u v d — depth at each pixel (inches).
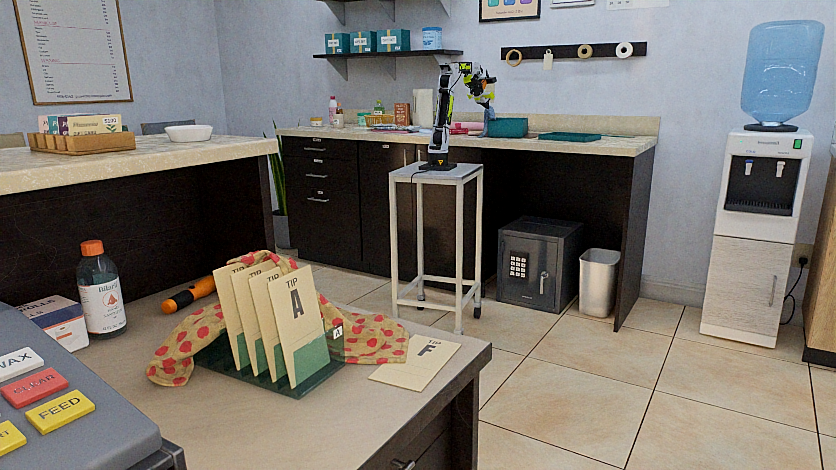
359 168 126.91
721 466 67.93
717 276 98.10
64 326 34.70
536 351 97.03
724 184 94.08
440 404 30.86
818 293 86.77
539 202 126.94
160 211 44.80
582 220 122.58
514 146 103.84
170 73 159.64
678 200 112.15
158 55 155.77
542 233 110.79
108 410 19.76
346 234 134.03
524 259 112.39
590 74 115.26
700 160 108.24
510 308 115.35
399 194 122.68
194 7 163.28
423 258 123.46
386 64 136.07
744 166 95.88
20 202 36.12
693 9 102.72
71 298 39.74
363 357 34.20
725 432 74.42
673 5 104.28
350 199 130.63
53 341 22.42
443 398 31.09
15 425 18.40
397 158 120.60
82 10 137.00
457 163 103.65
